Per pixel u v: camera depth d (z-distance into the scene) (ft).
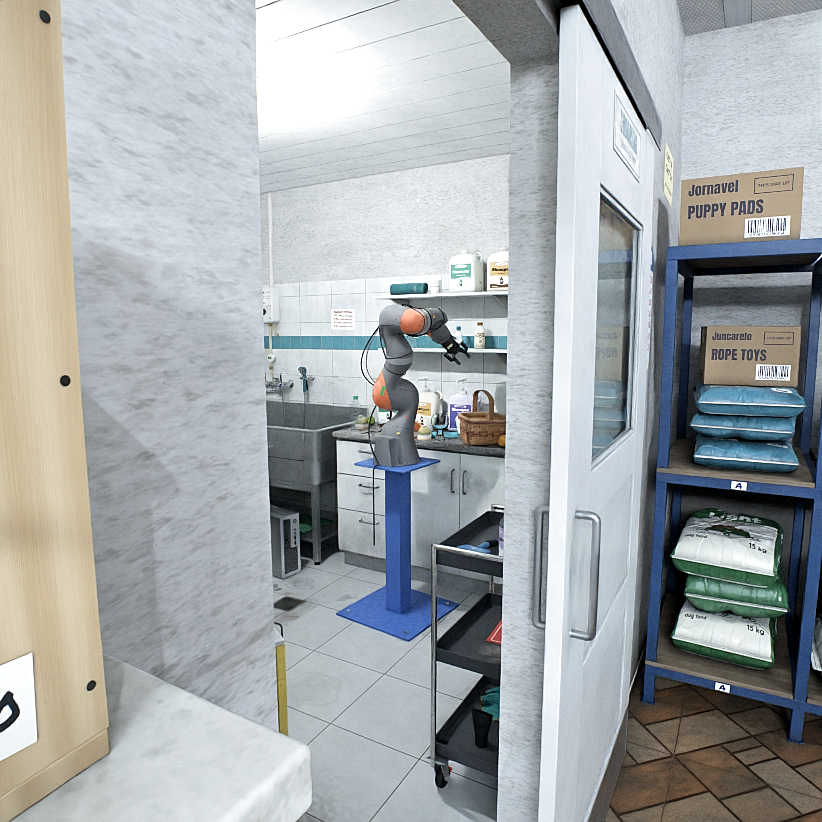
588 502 4.277
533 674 4.378
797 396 6.983
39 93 0.424
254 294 1.512
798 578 9.415
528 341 4.125
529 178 3.996
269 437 13.007
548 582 3.862
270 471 13.104
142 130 1.205
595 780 5.463
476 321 12.453
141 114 1.201
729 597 7.711
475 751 6.452
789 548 8.967
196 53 1.307
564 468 3.727
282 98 8.860
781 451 7.152
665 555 10.426
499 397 12.380
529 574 4.310
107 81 1.132
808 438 8.711
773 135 8.935
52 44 0.430
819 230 8.781
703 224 7.220
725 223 7.090
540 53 3.812
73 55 1.070
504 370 12.260
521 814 4.556
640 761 6.856
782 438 7.180
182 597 1.367
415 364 13.299
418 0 6.204
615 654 5.930
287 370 15.197
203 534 1.412
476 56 7.514
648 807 6.165
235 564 1.508
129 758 0.502
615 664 5.974
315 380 14.774
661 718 7.632
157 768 0.491
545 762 4.010
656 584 7.747
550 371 4.070
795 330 7.205
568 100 3.468
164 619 1.326
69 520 0.465
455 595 11.360
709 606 7.858
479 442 10.801
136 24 1.175
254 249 1.502
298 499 15.489
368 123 9.985
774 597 7.481
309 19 6.577
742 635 7.618
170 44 1.248
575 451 3.852
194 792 0.465
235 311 1.460
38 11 0.419
